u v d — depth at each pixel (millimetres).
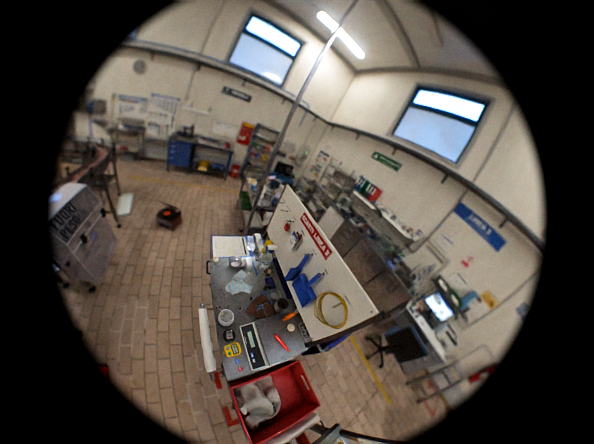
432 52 1061
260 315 698
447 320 1317
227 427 405
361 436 200
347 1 892
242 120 3196
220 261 891
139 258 1126
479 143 1108
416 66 1607
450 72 1132
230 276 843
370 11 936
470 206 1321
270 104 3183
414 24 770
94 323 395
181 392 486
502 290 749
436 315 1421
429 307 1552
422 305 1692
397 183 2420
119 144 1876
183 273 1358
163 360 609
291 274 740
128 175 1840
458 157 1469
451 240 1541
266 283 925
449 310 1279
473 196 1279
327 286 596
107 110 1241
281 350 544
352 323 458
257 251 1101
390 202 2535
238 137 3449
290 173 4612
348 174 3039
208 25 1240
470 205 1321
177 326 908
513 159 691
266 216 1841
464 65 814
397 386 1029
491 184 1029
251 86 2671
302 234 788
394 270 1954
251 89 2725
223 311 561
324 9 1229
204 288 1372
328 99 3602
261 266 987
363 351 1460
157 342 690
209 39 1488
